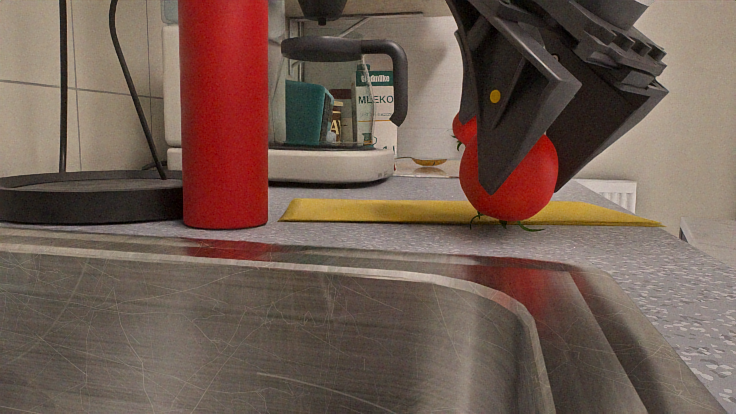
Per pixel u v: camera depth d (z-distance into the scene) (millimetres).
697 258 273
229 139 328
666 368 134
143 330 261
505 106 287
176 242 282
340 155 581
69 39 653
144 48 794
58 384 274
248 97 331
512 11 277
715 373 141
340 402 240
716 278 235
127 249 268
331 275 238
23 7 588
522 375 164
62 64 575
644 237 329
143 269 259
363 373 237
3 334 280
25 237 295
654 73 305
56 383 274
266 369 247
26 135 599
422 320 228
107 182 465
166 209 367
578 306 187
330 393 241
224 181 330
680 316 185
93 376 269
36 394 278
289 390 245
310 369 242
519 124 288
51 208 343
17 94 585
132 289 261
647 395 122
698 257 276
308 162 586
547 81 273
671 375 130
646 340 152
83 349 269
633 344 149
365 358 236
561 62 347
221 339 252
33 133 608
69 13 652
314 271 240
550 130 353
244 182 336
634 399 121
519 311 188
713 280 232
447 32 1383
